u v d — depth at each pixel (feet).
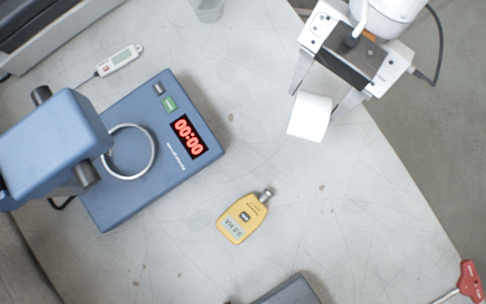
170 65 2.381
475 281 2.221
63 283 2.255
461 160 5.273
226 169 2.321
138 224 2.291
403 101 5.352
